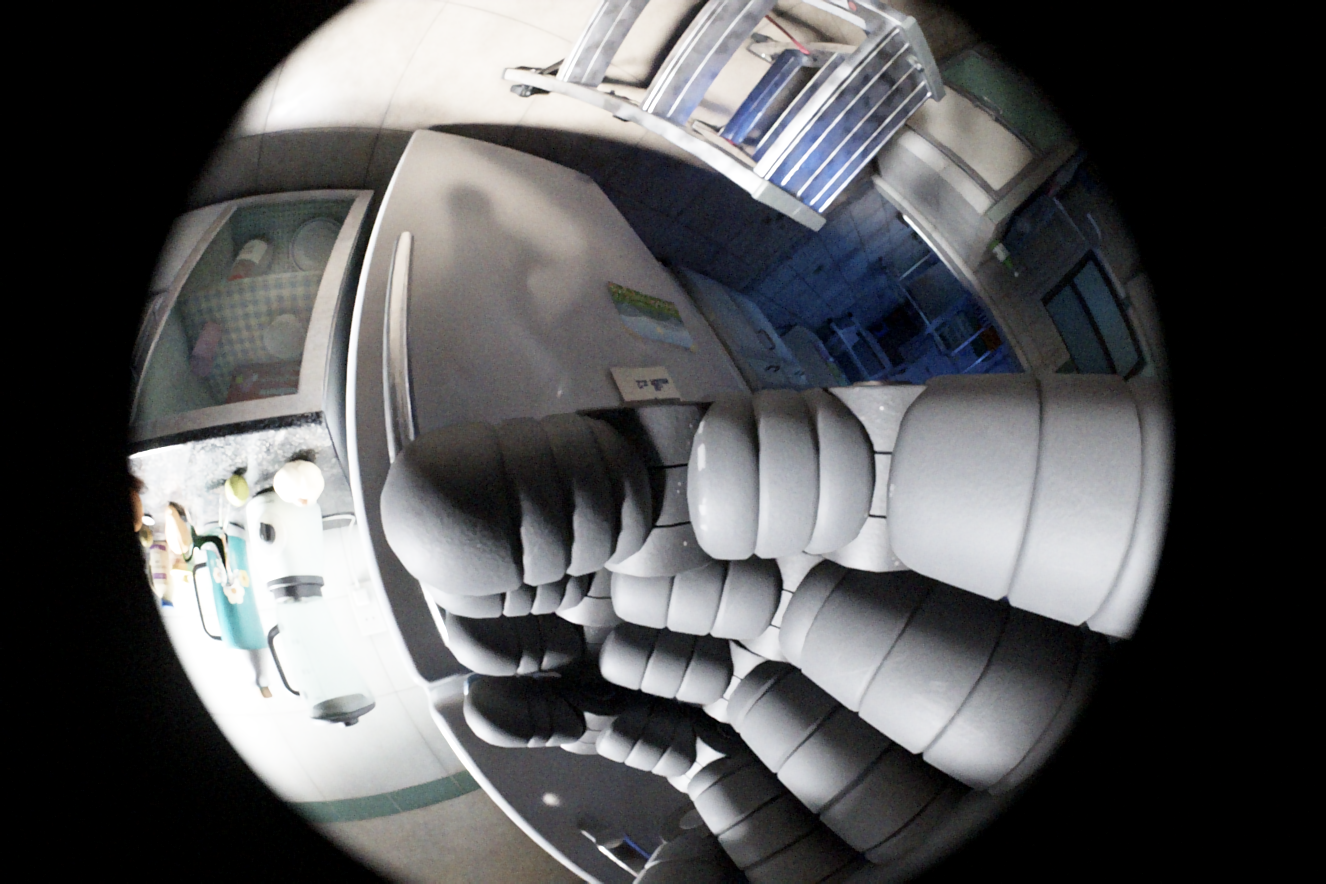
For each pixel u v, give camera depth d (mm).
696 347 574
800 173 346
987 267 880
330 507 413
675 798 152
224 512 186
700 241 1423
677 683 55
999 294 867
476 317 300
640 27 380
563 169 739
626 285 538
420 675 127
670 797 151
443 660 143
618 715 57
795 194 389
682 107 362
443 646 148
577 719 54
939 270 2026
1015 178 362
